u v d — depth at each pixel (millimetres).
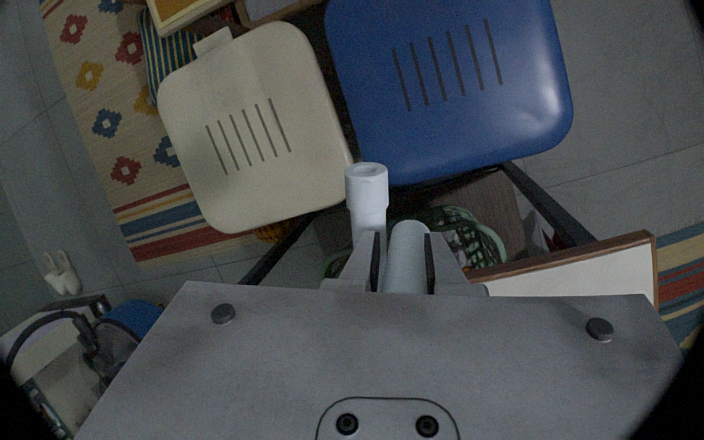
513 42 471
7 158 1546
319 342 77
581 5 848
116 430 58
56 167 1455
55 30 1265
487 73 490
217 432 58
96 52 1239
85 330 1197
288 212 626
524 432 54
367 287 108
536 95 482
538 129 491
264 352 75
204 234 1328
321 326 81
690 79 813
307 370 70
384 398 63
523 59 474
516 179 669
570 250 327
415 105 526
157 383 68
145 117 1257
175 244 1378
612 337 68
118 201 1398
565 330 72
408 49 508
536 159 980
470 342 73
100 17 1197
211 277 1382
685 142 859
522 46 469
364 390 65
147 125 1263
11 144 1510
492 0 463
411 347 73
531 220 1027
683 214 906
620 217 959
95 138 1345
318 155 584
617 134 907
